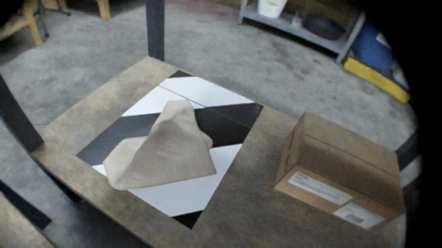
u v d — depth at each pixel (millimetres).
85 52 1119
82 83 952
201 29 1411
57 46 1148
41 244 277
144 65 607
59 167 387
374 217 332
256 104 544
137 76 572
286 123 518
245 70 1140
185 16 1537
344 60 1364
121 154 401
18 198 437
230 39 1359
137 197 368
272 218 369
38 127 777
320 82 1168
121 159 399
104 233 580
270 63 1222
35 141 395
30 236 281
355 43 1284
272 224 362
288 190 390
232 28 1480
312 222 370
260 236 348
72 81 957
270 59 1253
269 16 1439
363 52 1228
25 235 280
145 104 503
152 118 478
